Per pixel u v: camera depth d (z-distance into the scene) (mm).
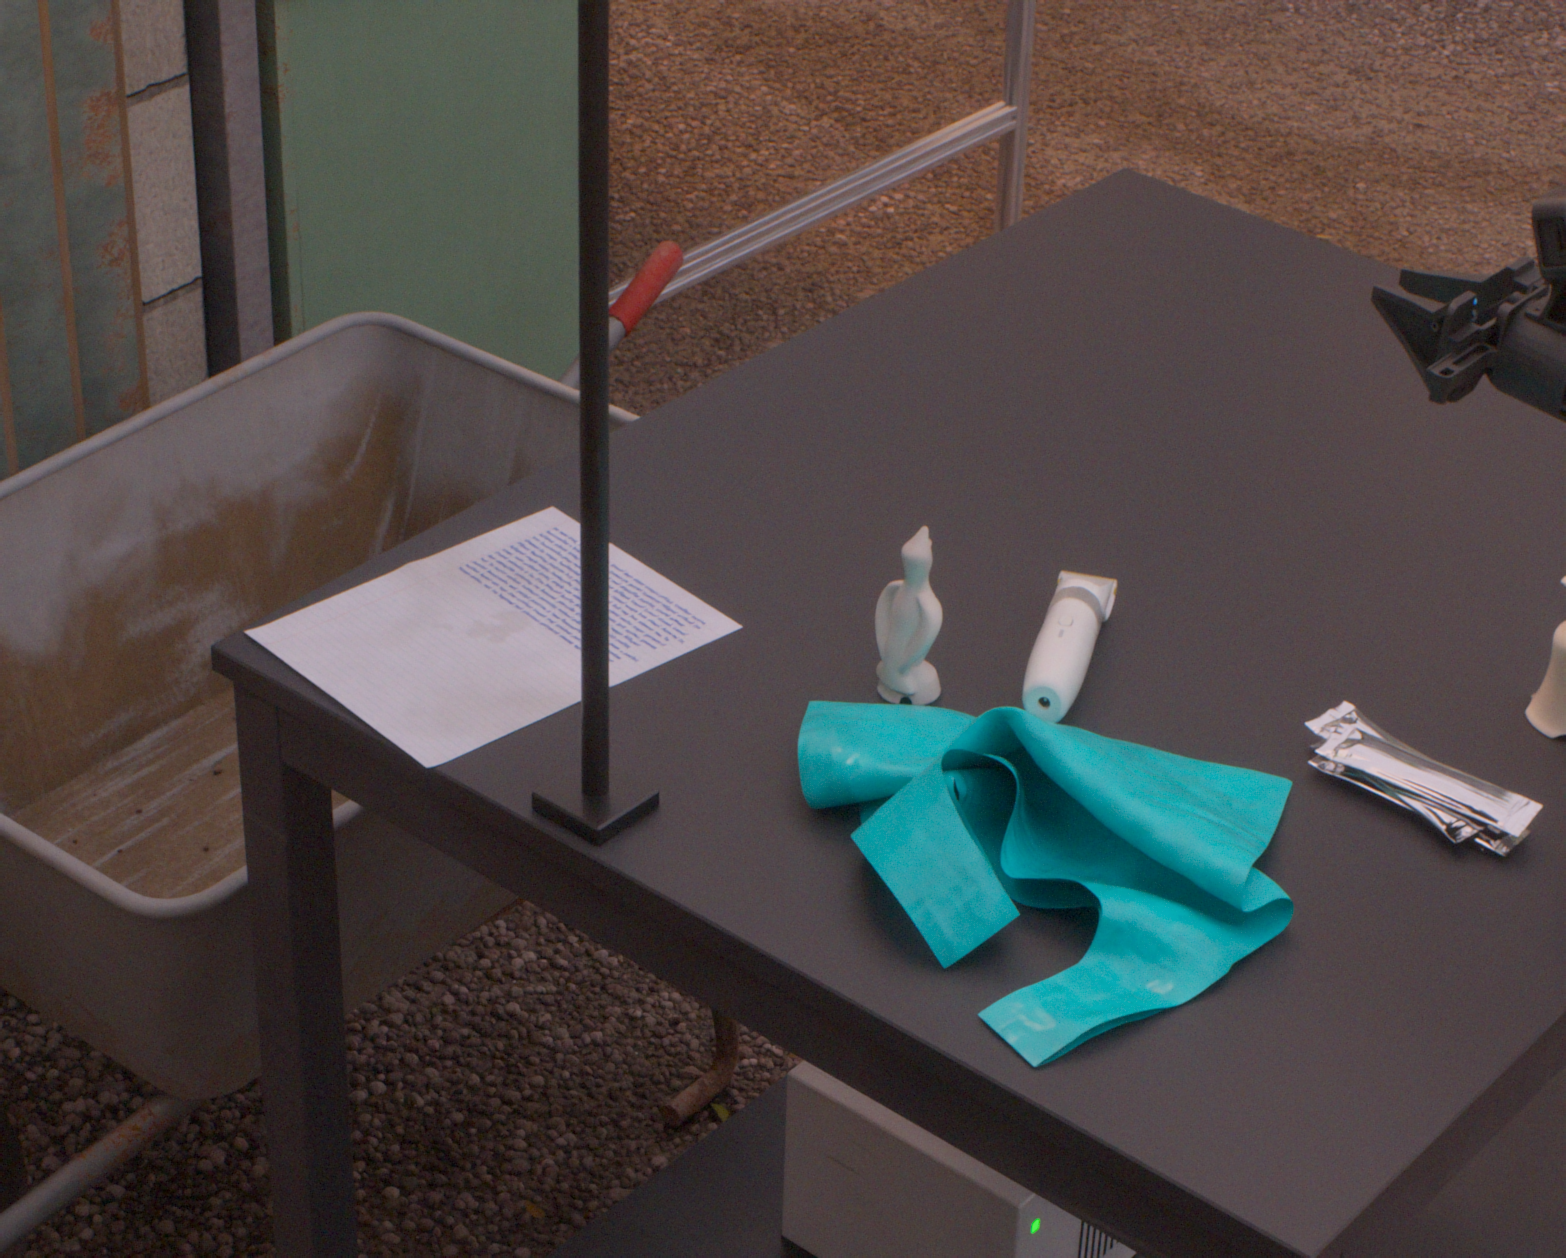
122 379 3105
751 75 5373
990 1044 1838
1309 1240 1714
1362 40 5600
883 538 2291
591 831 1980
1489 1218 2738
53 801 2978
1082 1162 1807
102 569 2993
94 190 2981
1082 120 5258
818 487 2348
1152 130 5226
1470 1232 2724
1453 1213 2742
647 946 1991
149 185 3101
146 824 2952
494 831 2047
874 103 5288
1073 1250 2590
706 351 4543
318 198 3269
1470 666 2178
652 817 2008
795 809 2019
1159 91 5371
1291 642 2195
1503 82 5463
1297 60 5505
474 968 3391
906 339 2545
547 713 2098
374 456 3211
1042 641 2109
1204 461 2398
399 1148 3163
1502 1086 1841
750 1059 3279
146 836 2937
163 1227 3060
